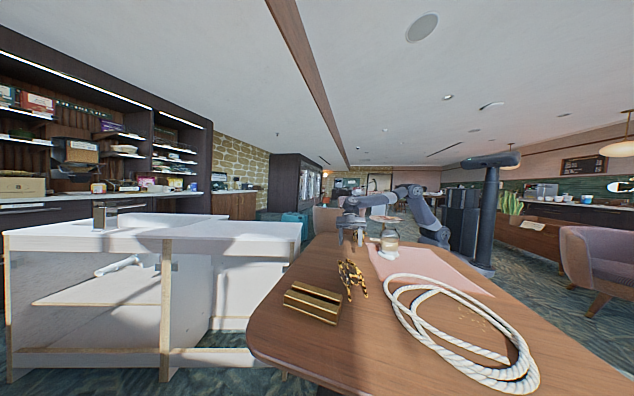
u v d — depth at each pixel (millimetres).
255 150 3462
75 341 648
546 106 1976
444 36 1125
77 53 1026
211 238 555
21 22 831
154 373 597
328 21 1053
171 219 854
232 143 2825
